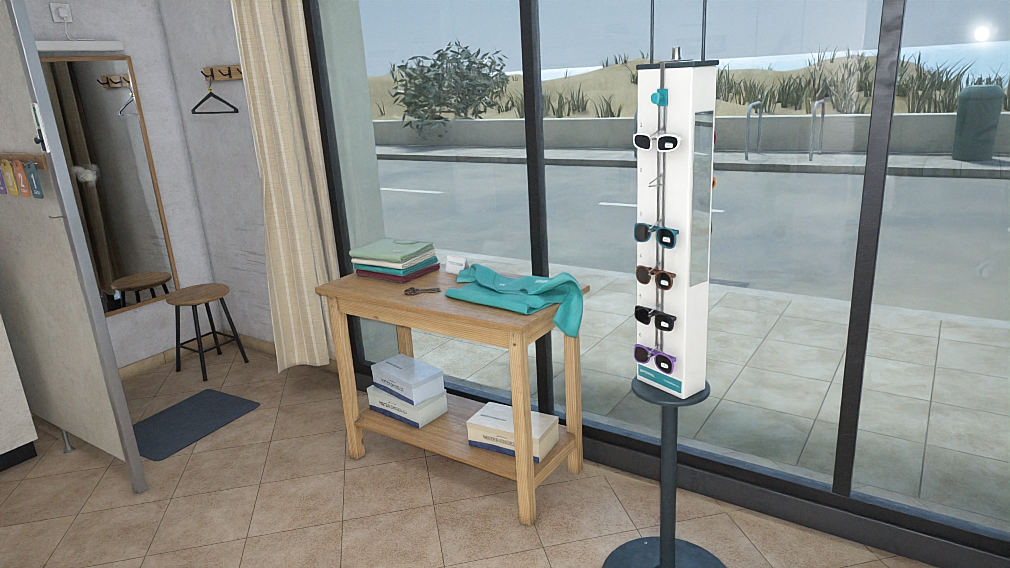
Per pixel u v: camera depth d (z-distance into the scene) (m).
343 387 2.681
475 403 2.809
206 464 2.804
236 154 3.570
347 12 3.077
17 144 2.379
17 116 2.317
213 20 3.368
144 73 3.569
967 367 3.243
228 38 3.342
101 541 2.365
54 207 2.355
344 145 3.157
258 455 2.847
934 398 2.978
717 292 4.478
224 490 2.615
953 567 1.994
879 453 2.599
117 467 2.824
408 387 2.600
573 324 2.229
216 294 3.586
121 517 2.490
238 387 3.500
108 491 2.658
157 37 3.603
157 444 2.975
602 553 2.155
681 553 2.098
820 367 3.331
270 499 2.541
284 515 2.442
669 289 1.678
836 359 3.407
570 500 2.427
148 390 3.530
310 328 3.189
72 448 2.987
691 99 1.502
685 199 1.575
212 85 3.521
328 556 2.218
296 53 2.961
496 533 2.278
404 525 2.347
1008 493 2.330
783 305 4.177
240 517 2.446
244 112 3.434
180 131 3.769
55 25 3.202
